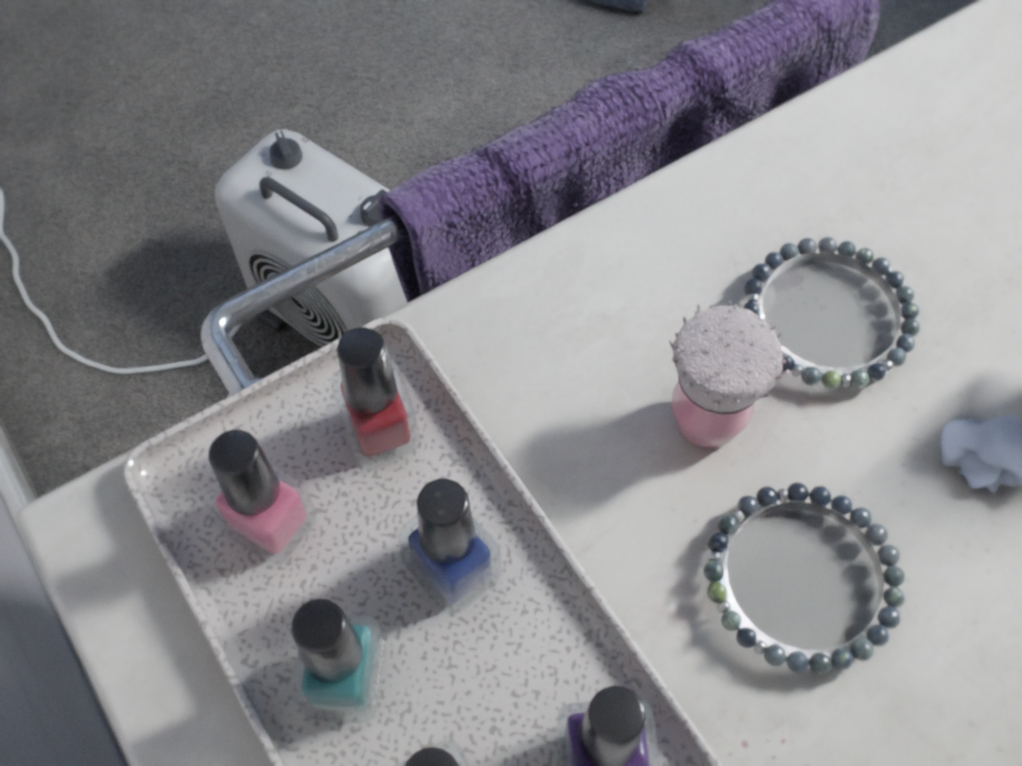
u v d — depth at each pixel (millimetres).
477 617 407
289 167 1181
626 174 559
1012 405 451
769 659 391
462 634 404
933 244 489
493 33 1600
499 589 412
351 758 384
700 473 438
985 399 453
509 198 520
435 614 408
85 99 1547
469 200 510
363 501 429
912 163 511
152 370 1336
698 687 398
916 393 454
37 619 1013
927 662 402
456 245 523
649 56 1576
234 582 414
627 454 442
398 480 433
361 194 1168
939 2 1622
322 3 1632
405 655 401
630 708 329
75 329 1369
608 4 1603
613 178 553
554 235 493
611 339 467
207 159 1495
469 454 438
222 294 1392
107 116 1532
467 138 1508
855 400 453
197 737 392
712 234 493
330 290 1161
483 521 425
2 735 727
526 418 450
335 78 1562
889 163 511
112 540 427
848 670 401
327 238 1141
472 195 510
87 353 1353
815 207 499
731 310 405
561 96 1542
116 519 431
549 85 1552
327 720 390
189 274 1406
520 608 409
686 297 477
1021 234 491
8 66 1578
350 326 1201
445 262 527
